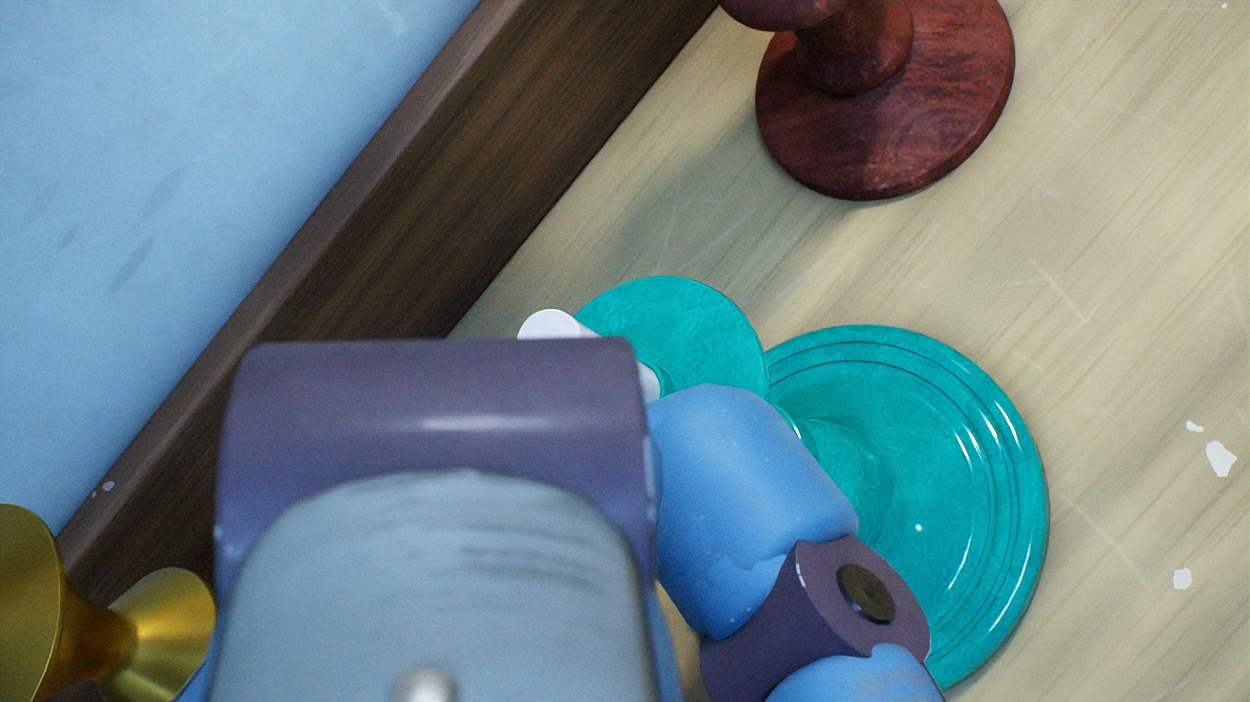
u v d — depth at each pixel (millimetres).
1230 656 272
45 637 226
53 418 348
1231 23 313
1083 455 299
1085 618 288
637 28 377
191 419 359
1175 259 302
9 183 298
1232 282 294
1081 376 305
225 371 357
